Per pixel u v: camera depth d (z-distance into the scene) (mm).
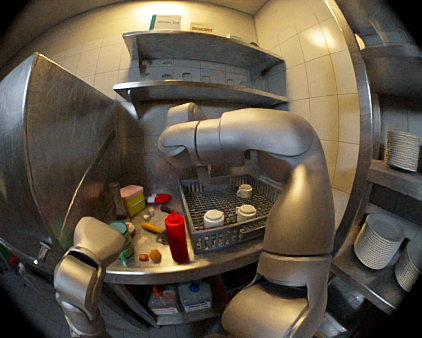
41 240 139
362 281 108
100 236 146
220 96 821
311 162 103
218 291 730
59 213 214
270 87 958
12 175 93
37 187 148
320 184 87
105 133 591
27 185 120
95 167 474
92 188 436
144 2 582
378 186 277
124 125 817
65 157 275
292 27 546
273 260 77
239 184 1038
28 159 125
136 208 610
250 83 1009
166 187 966
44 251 127
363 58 122
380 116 244
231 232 416
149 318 385
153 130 883
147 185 924
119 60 695
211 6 754
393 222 134
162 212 653
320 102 571
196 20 770
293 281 57
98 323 53
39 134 158
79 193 333
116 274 255
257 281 100
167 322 445
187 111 187
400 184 86
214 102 962
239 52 730
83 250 98
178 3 674
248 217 526
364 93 162
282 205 95
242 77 980
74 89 281
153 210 610
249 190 779
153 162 907
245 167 1120
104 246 135
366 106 168
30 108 113
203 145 154
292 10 462
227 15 816
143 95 699
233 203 728
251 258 378
